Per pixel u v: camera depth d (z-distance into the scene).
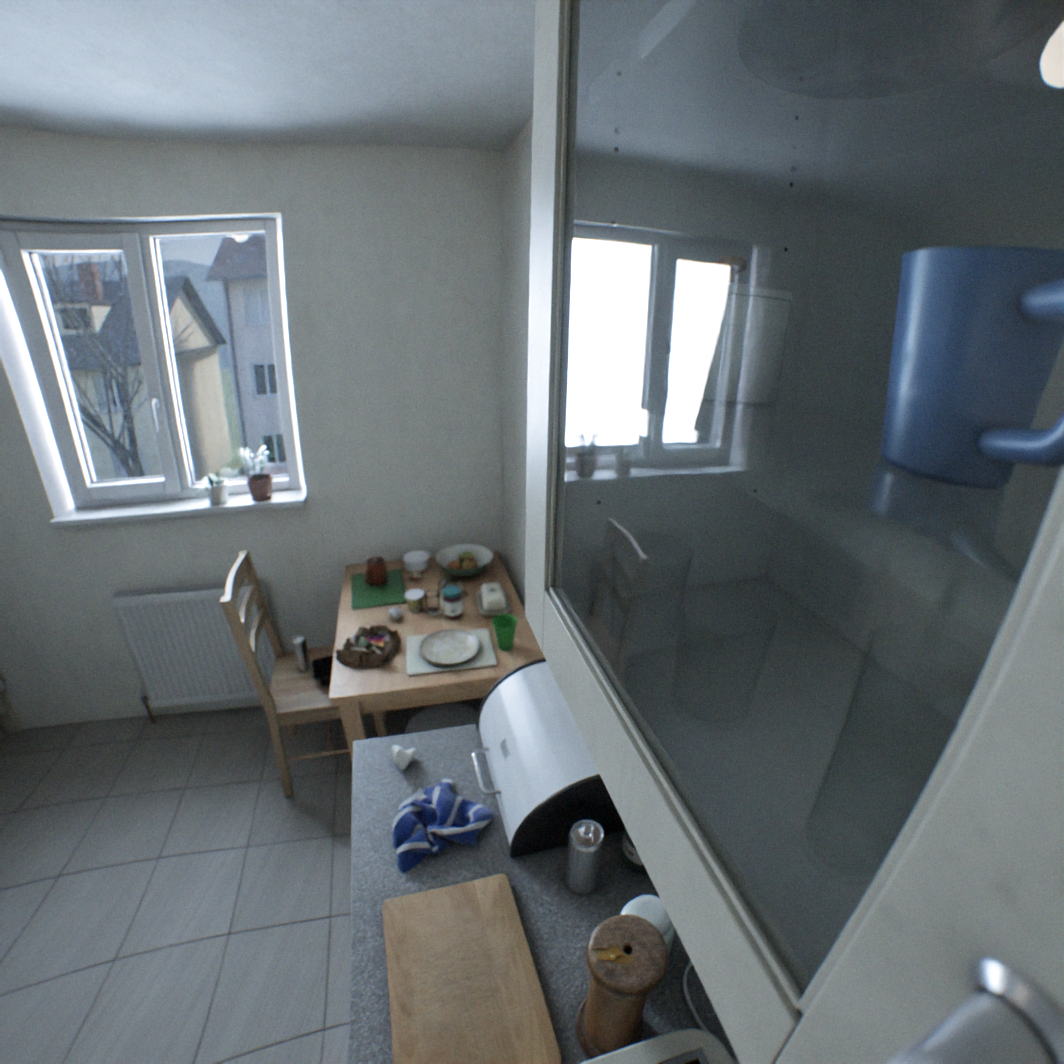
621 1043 0.567
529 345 0.455
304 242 1.783
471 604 2.025
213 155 1.576
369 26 0.939
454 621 1.911
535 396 0.450
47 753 1.989
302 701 1.867
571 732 0.971
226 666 2.199
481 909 0.773
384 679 1.587
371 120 1.475
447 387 2.152
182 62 1.050
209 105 1.273
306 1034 1.204
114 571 1.989
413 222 1.871
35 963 1.314
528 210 1.612
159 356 1.840
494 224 1.959
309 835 1.793
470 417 2.227
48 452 1.818
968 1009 0.093
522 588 2.155
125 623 1.987
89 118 1.328
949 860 0.107
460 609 1.923
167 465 1.979
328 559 2.270
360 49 1.030
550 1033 0.605
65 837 1.652
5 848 1.604
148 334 1.781
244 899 1.526
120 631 2.086
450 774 1.068
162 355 1.842
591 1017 0.570
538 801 0.868
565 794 0.855
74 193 1.493
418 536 2.356
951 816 0.107
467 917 0.758
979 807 0.100
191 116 1.338
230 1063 1.142
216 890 1.542
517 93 1.297
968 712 0.107
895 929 0.121
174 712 2.305
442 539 2.395
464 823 0.950
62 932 1.383
